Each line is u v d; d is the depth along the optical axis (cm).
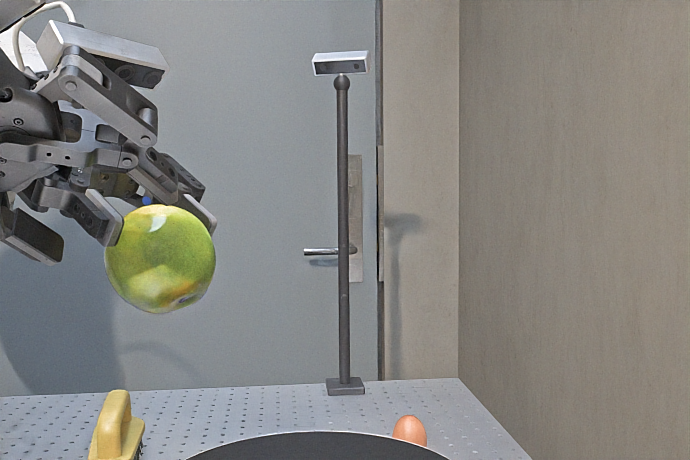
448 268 163.1
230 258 157.4
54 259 42.6
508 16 126.2
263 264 158.4
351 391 110.2
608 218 90.0
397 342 163.1
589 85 94.7
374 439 55.1
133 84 51.2
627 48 84.4
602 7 90.6
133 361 156.6
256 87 155.2
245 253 157.7
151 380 157.4
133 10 150.9
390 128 159.0
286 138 156.8
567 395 103.6
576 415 100.6
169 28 152.0
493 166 136.3
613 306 89.1
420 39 158.3
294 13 154.9
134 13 150.9
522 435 122.9
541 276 112.8
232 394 111.6
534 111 114.6
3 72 32.8
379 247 160.8
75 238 153.1
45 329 153.8
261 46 154.6
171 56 152.5
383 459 51.2
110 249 43.3
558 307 106.3
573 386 101.5
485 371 143.9
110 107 34.4
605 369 91.5
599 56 91.6
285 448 53.5
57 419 100.3
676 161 74.6
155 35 151.8
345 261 110.6
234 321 158.6
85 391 155.9
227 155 155.6
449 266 163.1
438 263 162.8
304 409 103.7
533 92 114.9
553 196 107.5
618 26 86.5
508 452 87.0
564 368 104.5
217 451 53.0
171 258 42.6
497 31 132.5
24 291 152.7
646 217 80.8
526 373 120.4
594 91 93.2
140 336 156.4
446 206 162.0
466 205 155.8
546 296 110.9
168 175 39.6
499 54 131.6
